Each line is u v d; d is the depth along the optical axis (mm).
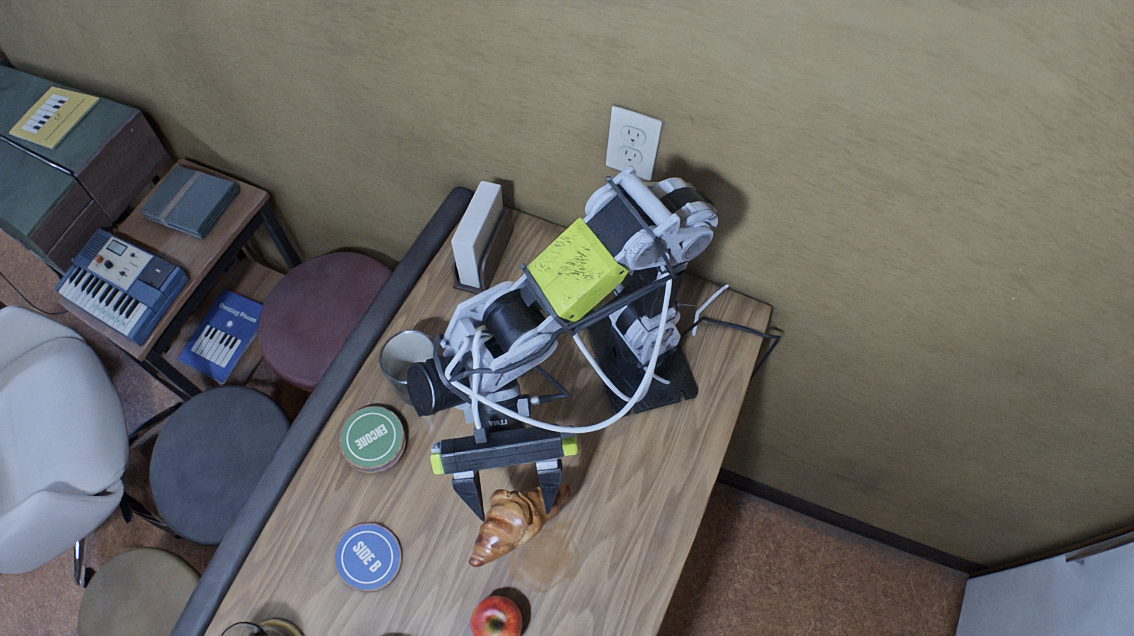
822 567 1630
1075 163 532
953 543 1480
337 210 1350
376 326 923
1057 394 831
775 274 920
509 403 658
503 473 830
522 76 797
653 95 736
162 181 1367
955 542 1470
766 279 939
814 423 1251
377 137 1049
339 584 741
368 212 1296
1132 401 752
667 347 846
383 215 1280
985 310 773
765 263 909
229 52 998
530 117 858
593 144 854
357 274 1291
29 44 1300
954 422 1025
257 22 898
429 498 808
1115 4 382
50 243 1128
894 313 868
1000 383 879
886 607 1567
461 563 766
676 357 918
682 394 899
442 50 810
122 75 1233
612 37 686
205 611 694
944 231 702
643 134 790
